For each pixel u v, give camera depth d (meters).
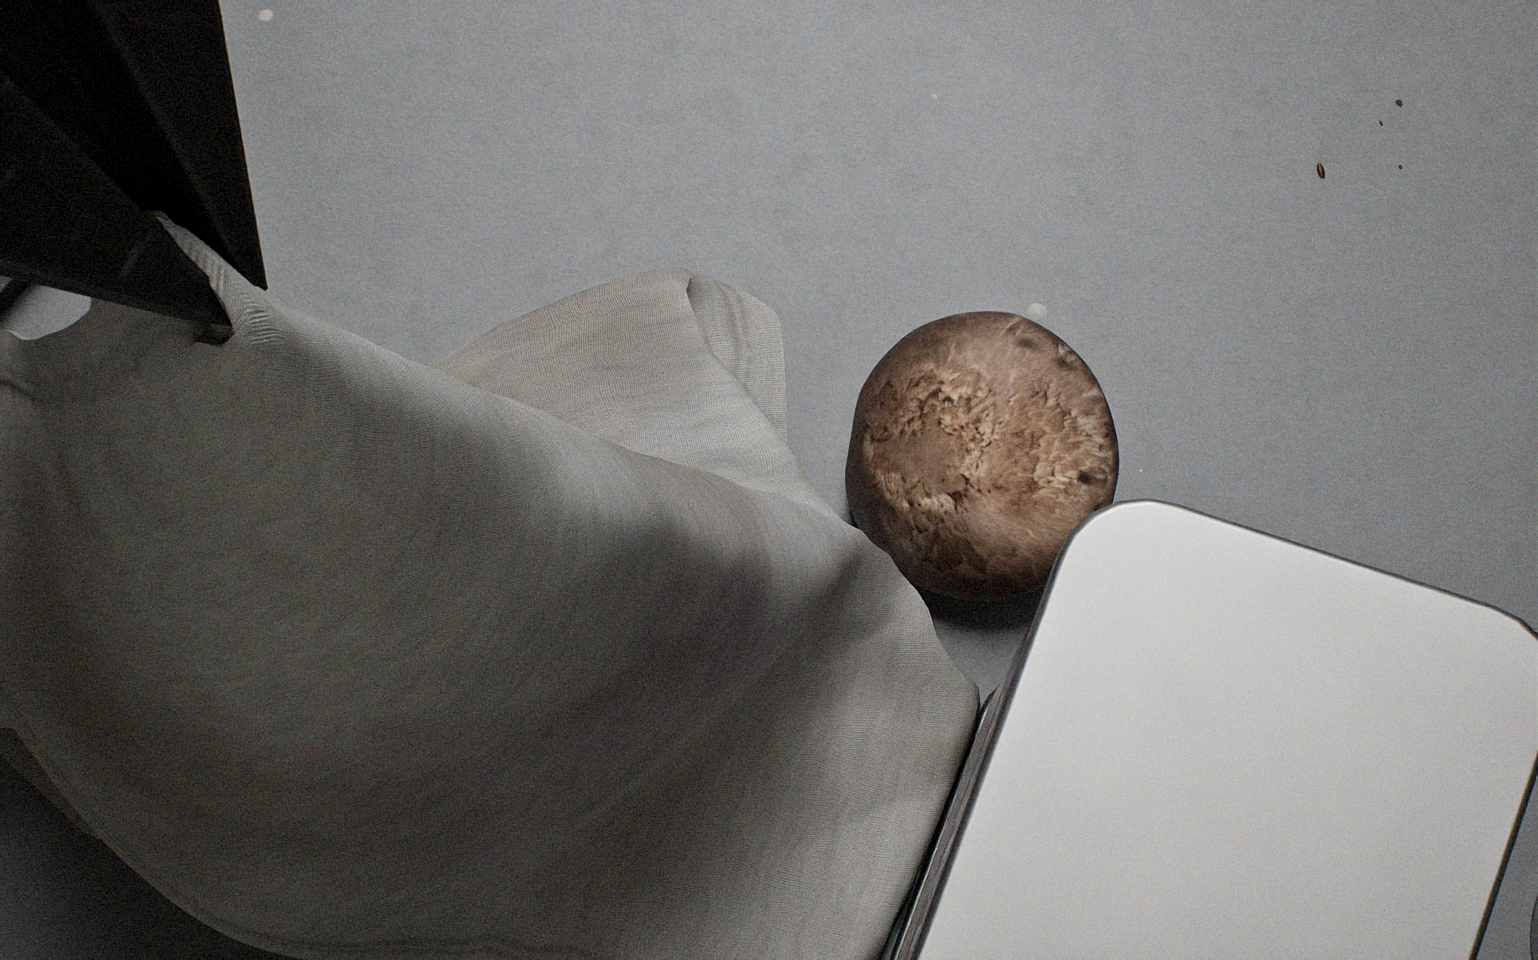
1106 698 0.426
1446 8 0.622
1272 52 0.620
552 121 0.618
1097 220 0.614
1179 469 0.606
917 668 0.574
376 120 0.618
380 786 0.473
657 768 0.554
